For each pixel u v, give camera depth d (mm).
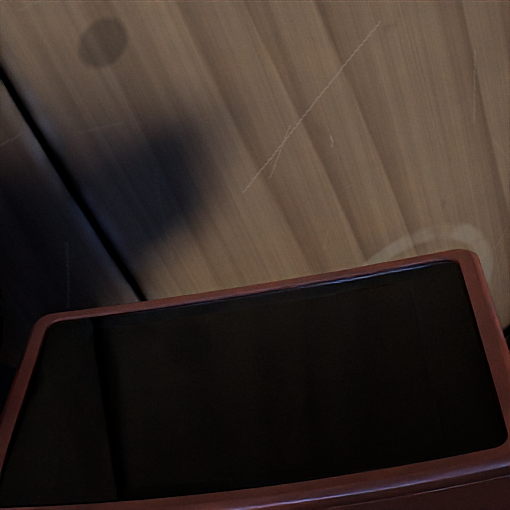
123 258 170
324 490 91
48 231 156
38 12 139
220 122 168
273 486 93
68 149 152
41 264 158
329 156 187
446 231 221
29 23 139
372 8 177
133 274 173
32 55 142
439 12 188
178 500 93
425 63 192
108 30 147
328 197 192
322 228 195
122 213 164
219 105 166
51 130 149
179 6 153
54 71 145
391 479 91
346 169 192
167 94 159
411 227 212
